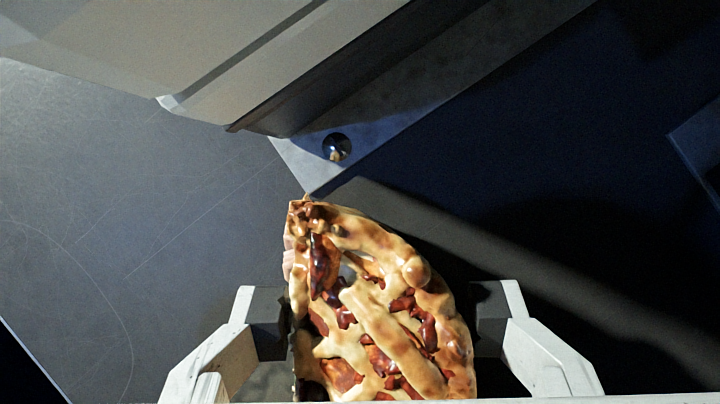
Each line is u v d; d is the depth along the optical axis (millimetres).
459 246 186
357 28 96
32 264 185
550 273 187
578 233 185
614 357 189
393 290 138
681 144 180
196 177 183
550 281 187
